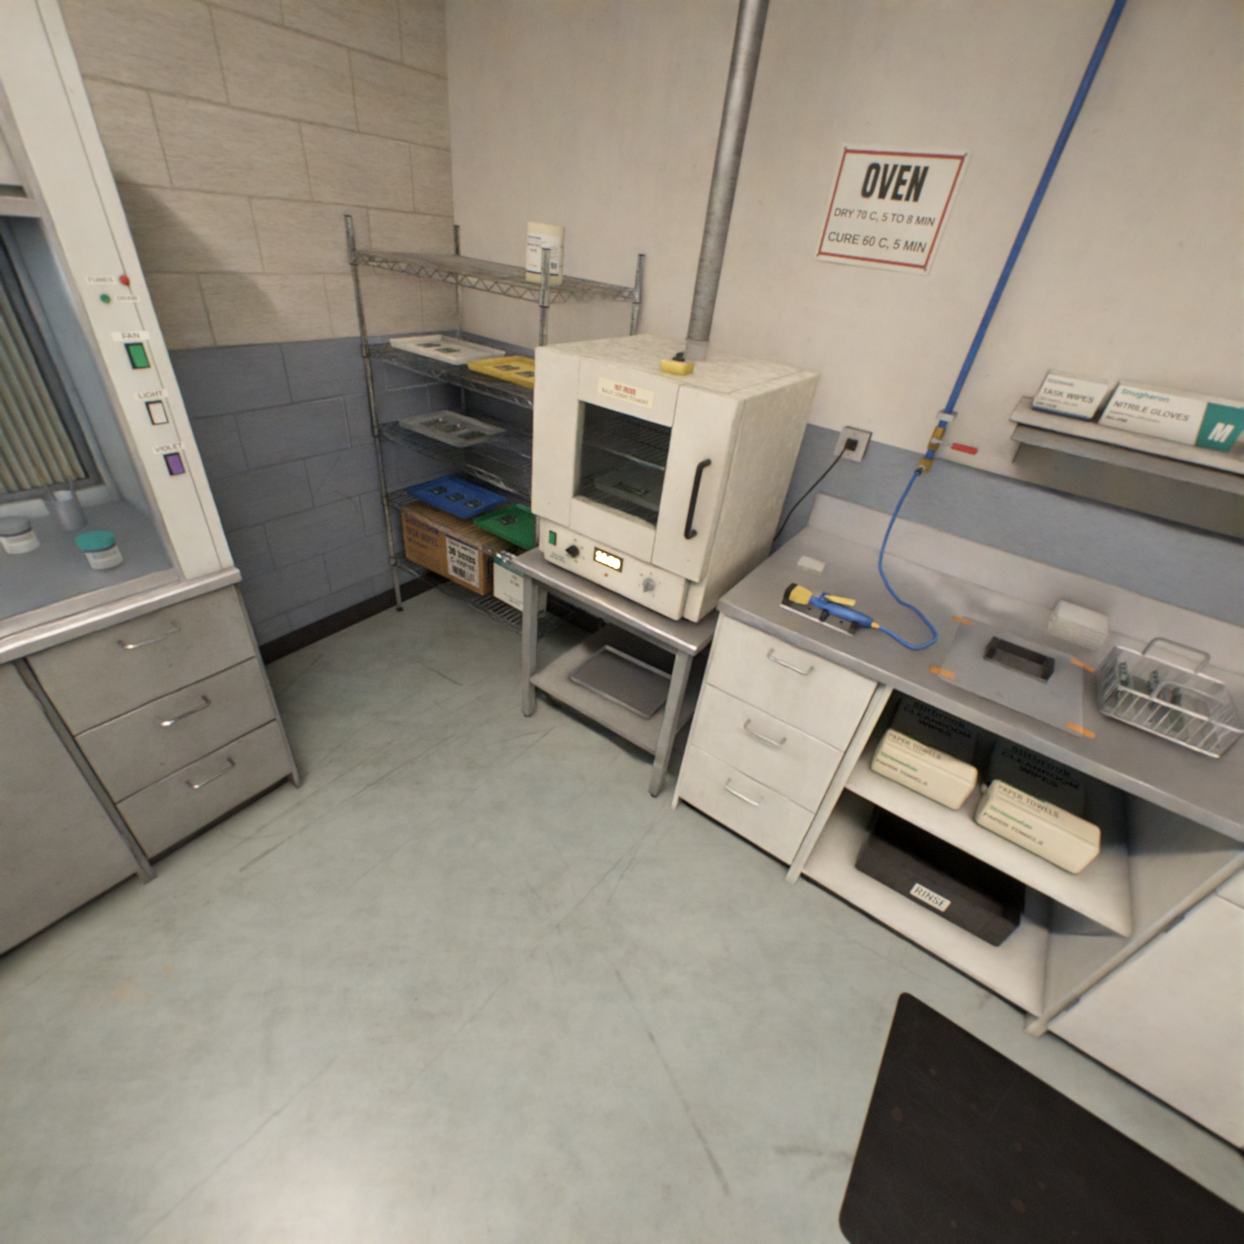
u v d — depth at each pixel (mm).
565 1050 1432
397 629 2741
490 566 2470
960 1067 1485
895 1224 1231
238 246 1785
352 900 1677
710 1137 1324
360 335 2158
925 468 1630
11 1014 1372
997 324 1490
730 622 1552
